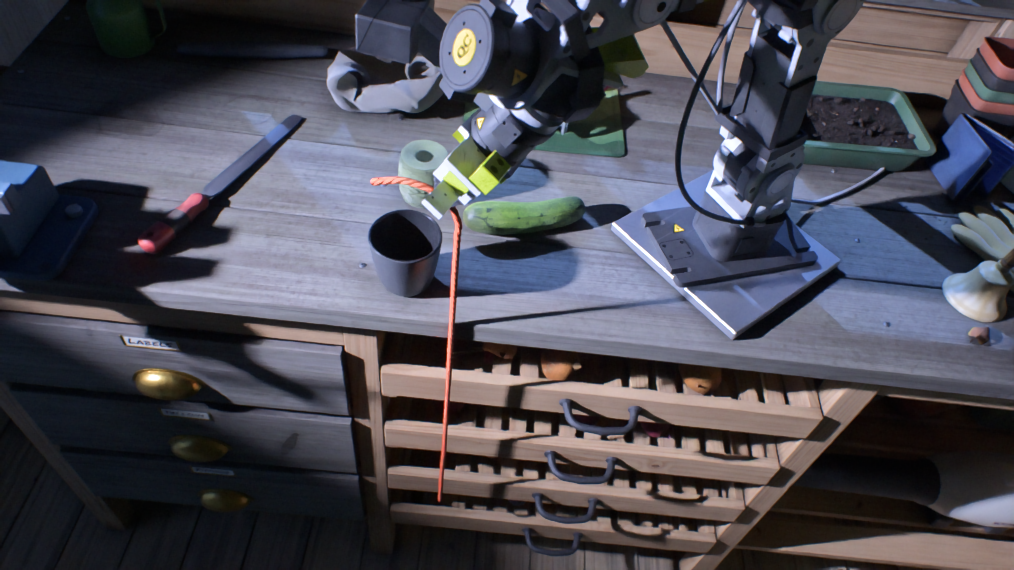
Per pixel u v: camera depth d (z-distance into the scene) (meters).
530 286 0.918
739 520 1.329
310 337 0.963
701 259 0.945
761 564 1.639
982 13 1.084
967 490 1.430
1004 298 0.957
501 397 1.033
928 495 1.451
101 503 1.434
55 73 1.084
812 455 1.127
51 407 1.124
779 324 0.921
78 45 1.133
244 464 1.263
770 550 1.481
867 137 1.136
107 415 1.134
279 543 1.555
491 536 1.613
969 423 1.727
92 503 1.437
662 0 0.532
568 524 1.384
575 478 1.126
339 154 1.038
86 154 0.983
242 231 0.925
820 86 1.191
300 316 0.875
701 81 0.700
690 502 1.268
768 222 0.908
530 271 0.934
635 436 1.214
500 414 1.214
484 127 0.624
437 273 0.915
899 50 1.295
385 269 0.831
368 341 0.959
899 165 1.131
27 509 1.546
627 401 1.022
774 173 0.831
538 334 0.876
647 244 0.966
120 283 0.853
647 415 1.048
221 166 0.996
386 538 1.498
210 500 1.326
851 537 1.507
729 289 0.930
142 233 0.905
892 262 1.017
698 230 0.972
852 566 1.659
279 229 0.934
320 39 1.215
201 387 1.049
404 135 1.080
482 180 0.602
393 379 1.012
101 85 1.078
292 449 1.190
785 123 0.763
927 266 1.019
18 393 1.096
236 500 1.331
